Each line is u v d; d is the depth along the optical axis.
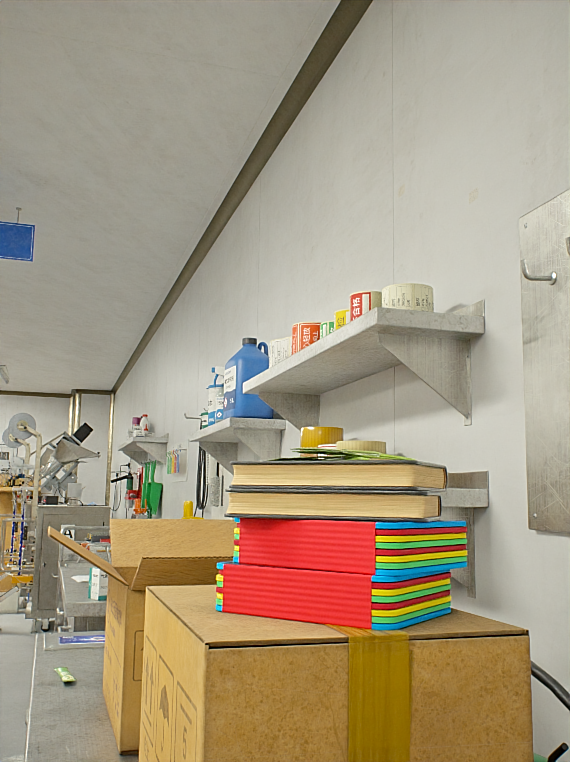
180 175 3.020
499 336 1.242
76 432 6.741
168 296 4.848
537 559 1.112
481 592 1.249
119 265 4.217
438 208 1.473
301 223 2.325
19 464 6.448
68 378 8.362
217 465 3.246
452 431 1.371
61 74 2.307
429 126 1.530
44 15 2.023
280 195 2.573
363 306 1.419
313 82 2.275
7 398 9.455
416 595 0.615
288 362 1.681
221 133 2.665
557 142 1.124
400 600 0.590
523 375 1.152
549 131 1.145
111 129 2.649
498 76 1.292
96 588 2.128
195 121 2.583
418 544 0.611
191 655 0.564
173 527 1.477
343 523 0.612
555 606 1.067
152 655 0.759
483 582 1.245
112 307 5.164
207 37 2.109
